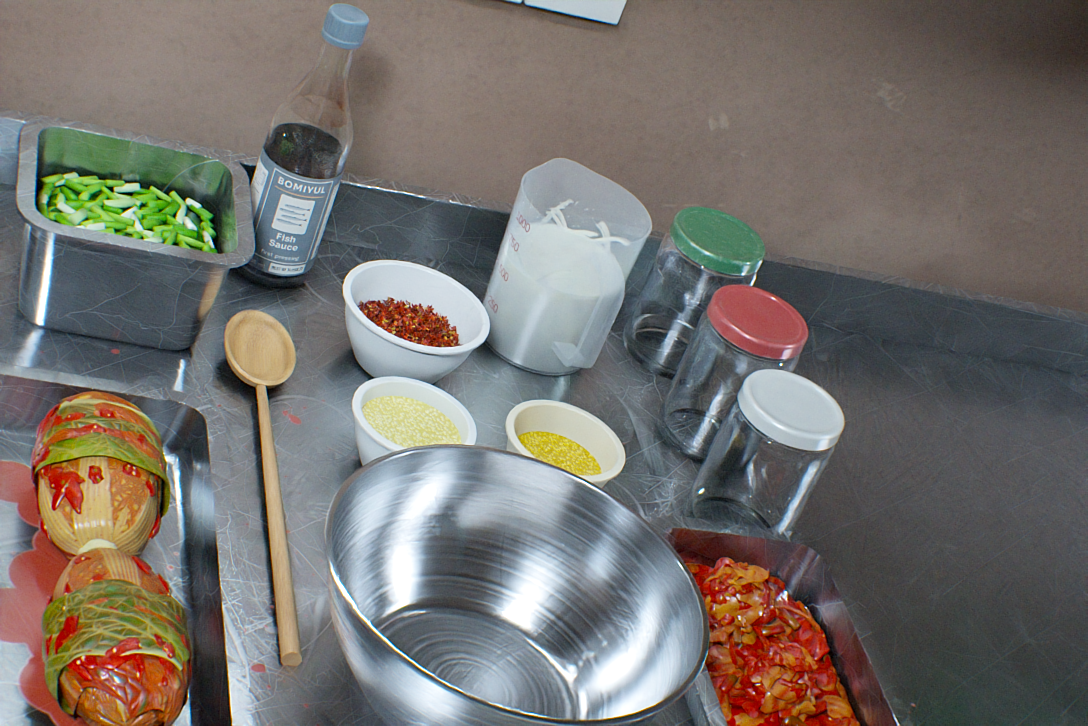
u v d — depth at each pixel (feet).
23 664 4.285
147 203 5.412
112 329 5.224
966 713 5.196
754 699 4.827
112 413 4.674
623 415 5.755
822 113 6.189
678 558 4.728
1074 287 6.775
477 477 4.842
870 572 5.545
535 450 5.337
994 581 5.705
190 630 4.518
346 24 5.309
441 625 4.806
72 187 5.360
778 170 6.279
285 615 4.609
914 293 6.497
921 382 6.445
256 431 5.162
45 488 4.535
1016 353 6.725
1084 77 6.293
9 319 5.193
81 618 4.165
